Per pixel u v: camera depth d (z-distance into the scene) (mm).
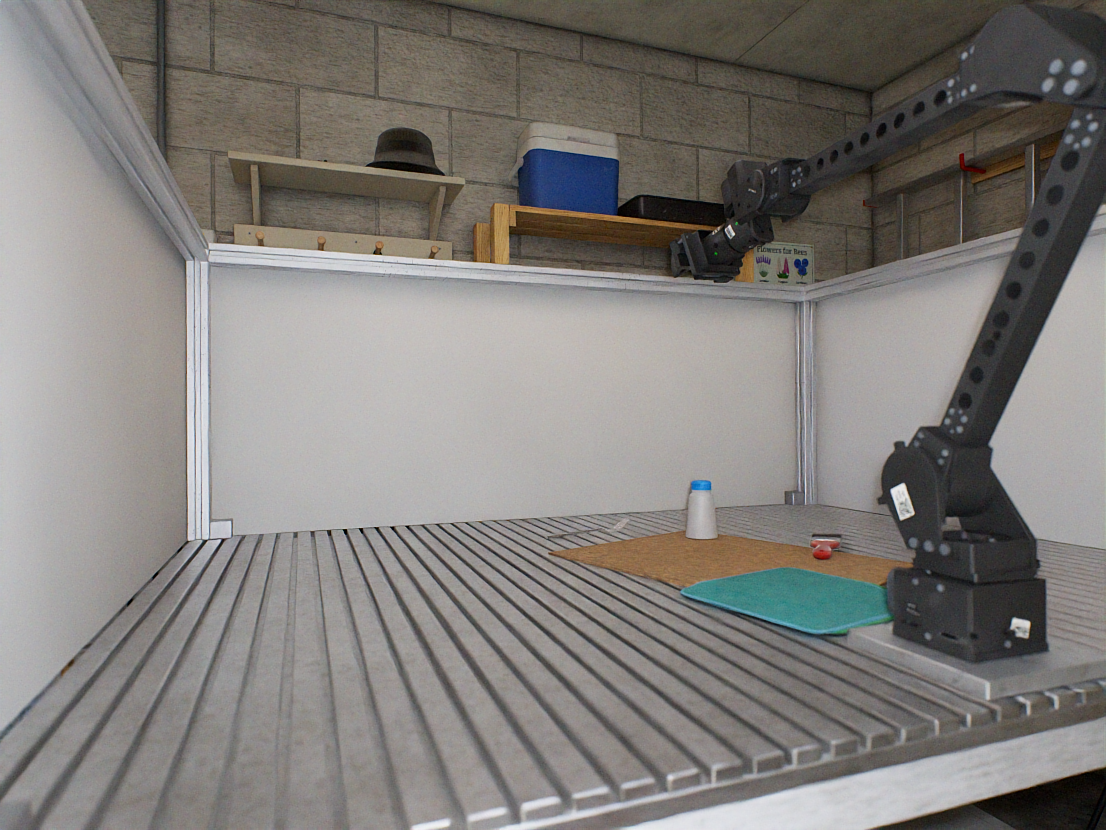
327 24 2062
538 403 1660
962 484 661
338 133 2071
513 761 474
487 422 1617
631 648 728
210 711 559
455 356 1592
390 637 761
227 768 491
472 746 496
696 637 741
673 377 1786
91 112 713
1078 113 548
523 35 2276
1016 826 1768
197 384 1381
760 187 947
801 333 1891
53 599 634
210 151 1953
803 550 1205
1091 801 1881
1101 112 531
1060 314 1284
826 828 508
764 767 478
